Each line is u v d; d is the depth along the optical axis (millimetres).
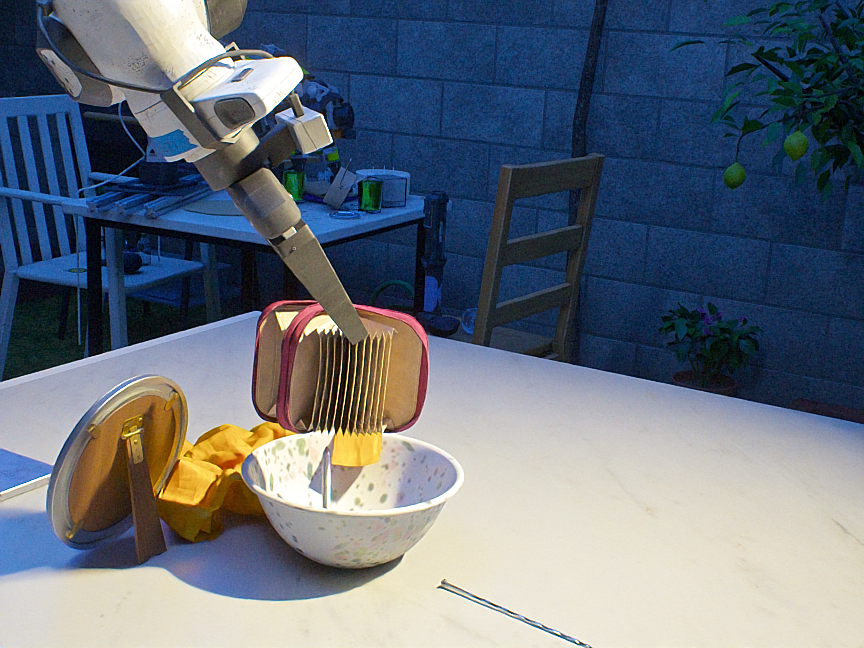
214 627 949
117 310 3269
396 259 4413
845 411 3590
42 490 1195
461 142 4181
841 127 3110
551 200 4038
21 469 1218
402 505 1139
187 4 906
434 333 2935
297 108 952
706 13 3650
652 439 1434
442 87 4183
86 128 4170
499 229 2539
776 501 1263
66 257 3638
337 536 1005
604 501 1240
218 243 2847
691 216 3792
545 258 4090
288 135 962
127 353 1673
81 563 1045
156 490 1127
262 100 882
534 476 1298
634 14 3769
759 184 3660
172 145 922
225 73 919
